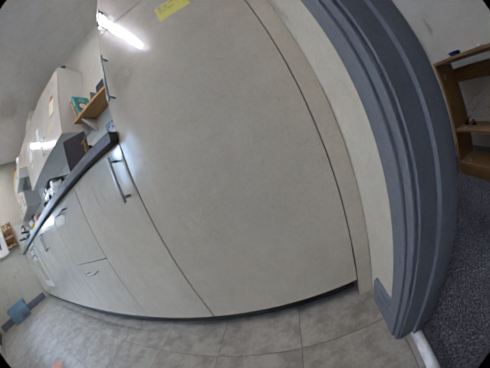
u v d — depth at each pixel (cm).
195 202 52.2
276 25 38.8
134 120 50.0
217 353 50.6
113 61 46.8
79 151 66.7
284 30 38.8
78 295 88.5
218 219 52.3
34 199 145.4
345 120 37.3
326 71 34.0
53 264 88.7
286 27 38.5
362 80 20.9
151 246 58.6
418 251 20.5
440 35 41.7
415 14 50.5
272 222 50.2
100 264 68.2
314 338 44.1
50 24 49.7
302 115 43.5
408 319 23.4
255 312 66.3
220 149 48.1
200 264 56.7
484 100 29.9
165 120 48.6
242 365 42.4
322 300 59.6
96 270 70.6
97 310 97.0
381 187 31.3
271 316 63.0
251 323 62.8
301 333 48.7
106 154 54.1
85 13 74.5
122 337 65.3
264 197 49.1
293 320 56.4
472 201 40.9
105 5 41.0
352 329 39.9
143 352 53.9
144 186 53.9
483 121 36.2
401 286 25.0
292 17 32.1
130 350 54.8
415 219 20.2
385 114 20.2
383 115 20.3
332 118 42.4
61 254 78.5
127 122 50.5
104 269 68.4
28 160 107.4
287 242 50.8
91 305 86.2
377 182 32.5
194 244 55.3
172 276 60.2
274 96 43.5
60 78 84.4
